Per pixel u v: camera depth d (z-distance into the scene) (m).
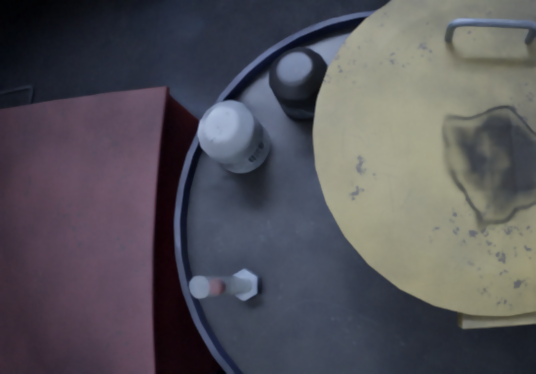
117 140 0.620
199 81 1.601
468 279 0.371
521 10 0.421
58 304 0.568
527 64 0.408
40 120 0.628
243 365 0.512
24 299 0.567
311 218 0.549
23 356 0.548
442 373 0.513
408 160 0.389
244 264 0.537
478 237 0.376
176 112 0.680
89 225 0.593
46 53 1.640
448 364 0.515
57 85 1.605
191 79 1.603
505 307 0.371
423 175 0.386
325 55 0.592
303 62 0.495
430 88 0.402
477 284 0.371
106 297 0.573
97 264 0.582
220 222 0.547
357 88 0.403
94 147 0.618
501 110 0.398
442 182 0.385
